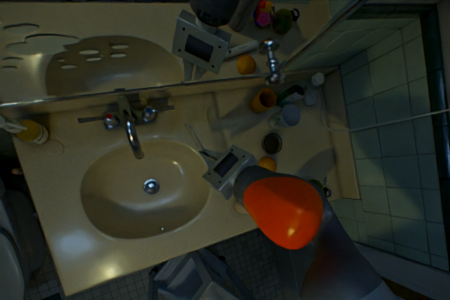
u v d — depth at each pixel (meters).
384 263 0.865
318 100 0.925
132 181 0.835
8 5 0.137
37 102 0.281
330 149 0.956
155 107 0.714
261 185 0.418
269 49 0.283
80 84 0.258
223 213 0.804
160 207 0.868
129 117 0.454
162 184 0.873
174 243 0.750
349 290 0.305
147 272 1.523
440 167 0.624
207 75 0.320
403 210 0.755
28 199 1.277
